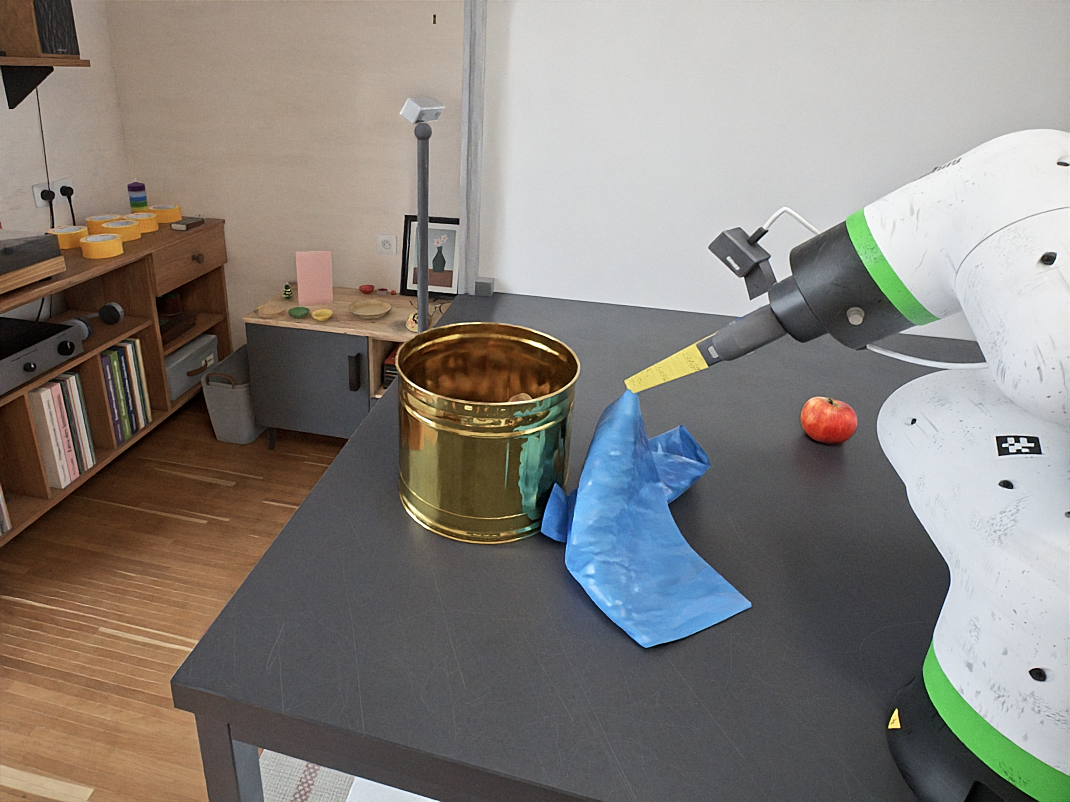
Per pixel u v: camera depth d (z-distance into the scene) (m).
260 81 2.233
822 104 1.180
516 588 0.619
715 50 1.196
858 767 0.464
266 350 2.082
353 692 0.512
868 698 0.516
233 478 2.111
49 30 1.793
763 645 0.562
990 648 0.398
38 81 1.885
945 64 1.113
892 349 1.195
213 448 2.275
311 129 2.247
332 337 2.008
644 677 0.530
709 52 1.200
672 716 0.498
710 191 1.278
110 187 2.379
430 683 0.521
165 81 2.316
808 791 0.447
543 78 1.290
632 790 0.446
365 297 2.260
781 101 1.195
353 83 2.159
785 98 1.192
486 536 0.672
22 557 1.753
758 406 0.975
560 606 0.599
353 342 1.996
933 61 1.116
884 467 0.827
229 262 2.504
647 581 0.619
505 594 0.612
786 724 0.494
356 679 0.523
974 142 1.139
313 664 0.536
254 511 1.955
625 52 1.236
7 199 1.964
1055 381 0.325
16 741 1.275
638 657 0.548
